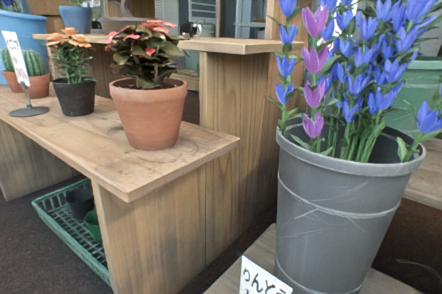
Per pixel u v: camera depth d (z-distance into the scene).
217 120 0.599
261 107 0.742
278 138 0.374
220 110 0.599
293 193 0.367
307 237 0.371
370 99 0.370
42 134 0.510
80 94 0.597
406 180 0.326
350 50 0.390
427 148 0.654
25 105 0.698
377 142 0.430
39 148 1.005
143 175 0.377
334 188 0.322
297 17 0.771
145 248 0.524
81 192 0.926
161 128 0.436
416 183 0.495
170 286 0.621
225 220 0.746
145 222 0.506
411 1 0.319
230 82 0.601
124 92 0.400
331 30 0.399
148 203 0.499
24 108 0.635
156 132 0.437
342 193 0.320
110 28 0.764
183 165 0.411
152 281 0.565
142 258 0.524
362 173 0.297
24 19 1.029
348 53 0.393
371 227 0.339
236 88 0.625
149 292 0.567
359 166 0.295
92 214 0.814
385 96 0.352
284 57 0.344
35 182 1.023
